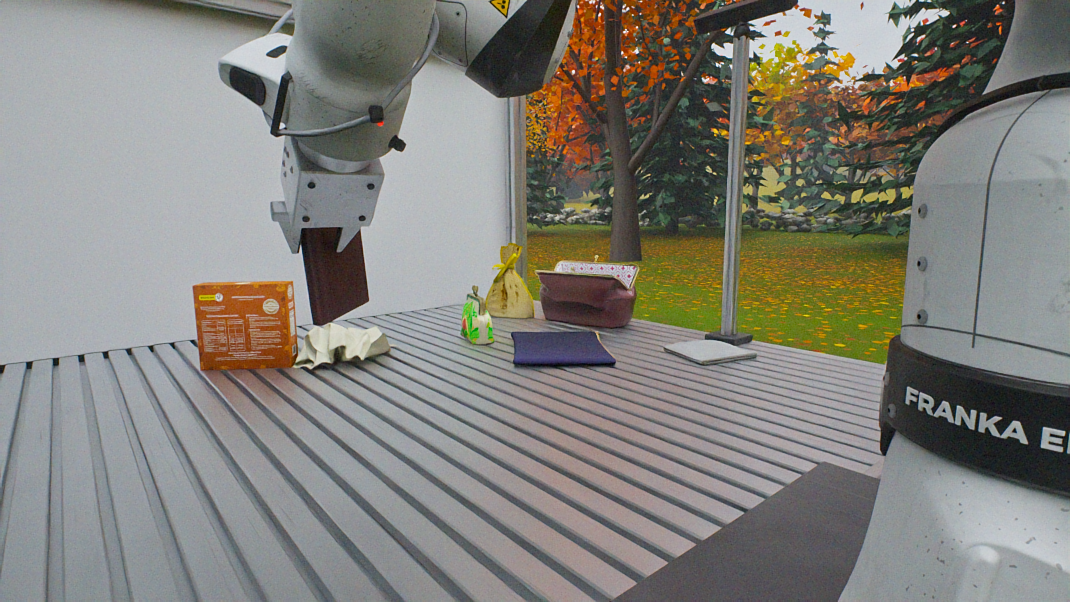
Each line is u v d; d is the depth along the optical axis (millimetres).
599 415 656
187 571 378
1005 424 191
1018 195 186
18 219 873
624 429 606
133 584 359
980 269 198
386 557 385
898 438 240
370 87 383
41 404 697
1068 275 178
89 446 571
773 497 390
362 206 490
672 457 540
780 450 557
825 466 436
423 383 778
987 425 194
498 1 400
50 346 914
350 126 391
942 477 213
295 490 503
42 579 364
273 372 829
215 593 350
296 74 381
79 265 926
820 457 535
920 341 225
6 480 525
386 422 652
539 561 380
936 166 219
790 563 317
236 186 1062
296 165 440
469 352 938
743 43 922
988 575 188
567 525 423
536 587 354
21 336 890
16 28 849
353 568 373
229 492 476
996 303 194
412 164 1288
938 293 215
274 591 351
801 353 922
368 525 424
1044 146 183
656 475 501
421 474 525
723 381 782
